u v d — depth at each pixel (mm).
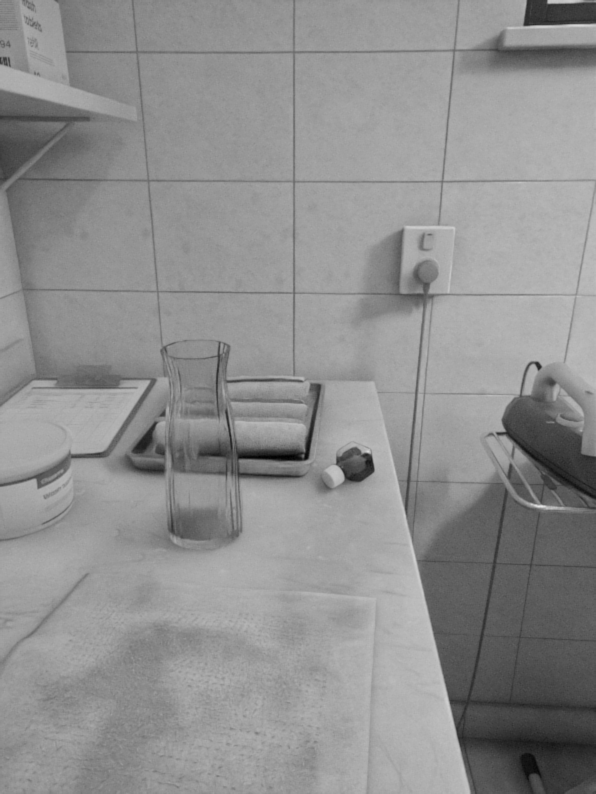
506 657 1371
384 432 896
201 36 965
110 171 1043
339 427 913
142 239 1081
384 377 1151
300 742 412
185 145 1022
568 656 1362
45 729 423
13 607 543
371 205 1042
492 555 1279
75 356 1165
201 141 1019
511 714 1417
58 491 661
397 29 950
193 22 959
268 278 1094
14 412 954
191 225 1068
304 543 632
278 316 1118
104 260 1097
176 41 970
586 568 1279
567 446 875
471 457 1202
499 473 922
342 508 697
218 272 1095
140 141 1024
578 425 896
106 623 514
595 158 1001
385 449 842
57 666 470
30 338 1154
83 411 960
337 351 1137
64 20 967
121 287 1113
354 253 1072
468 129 994
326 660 478
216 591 553
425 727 428
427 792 385
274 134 1010
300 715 432
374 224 1053
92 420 926
